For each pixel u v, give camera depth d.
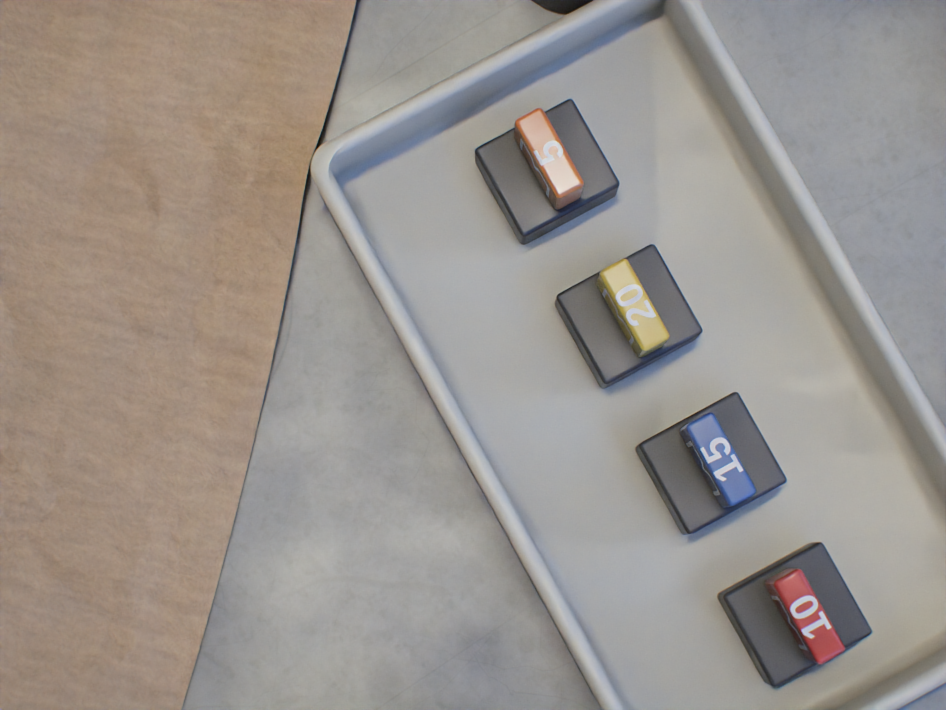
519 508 0.394
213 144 0.404
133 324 0.402
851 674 0.390
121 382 0.401
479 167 0.398
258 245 0.400
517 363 0.398
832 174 0.406
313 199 0.406
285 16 0.405
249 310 0.400
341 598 0.397
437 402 0.380
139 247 0.404
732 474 0.369
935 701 0.394
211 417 0.399
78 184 0.405
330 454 0.400
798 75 0.408
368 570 0.397
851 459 0.395
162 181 0.405
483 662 0.395
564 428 0.396
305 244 0.405
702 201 0.401
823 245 0.382
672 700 0.390
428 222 0.401
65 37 0.409
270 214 0.400
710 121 0.403
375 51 0.409
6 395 0.400
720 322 0.398
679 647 0.391
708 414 0.371
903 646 0.391
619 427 0.396
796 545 0.393
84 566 0.396
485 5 0.410
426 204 0.402
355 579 0.397
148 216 0.404
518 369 0.398
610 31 0.403
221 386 0.400
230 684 0.395
